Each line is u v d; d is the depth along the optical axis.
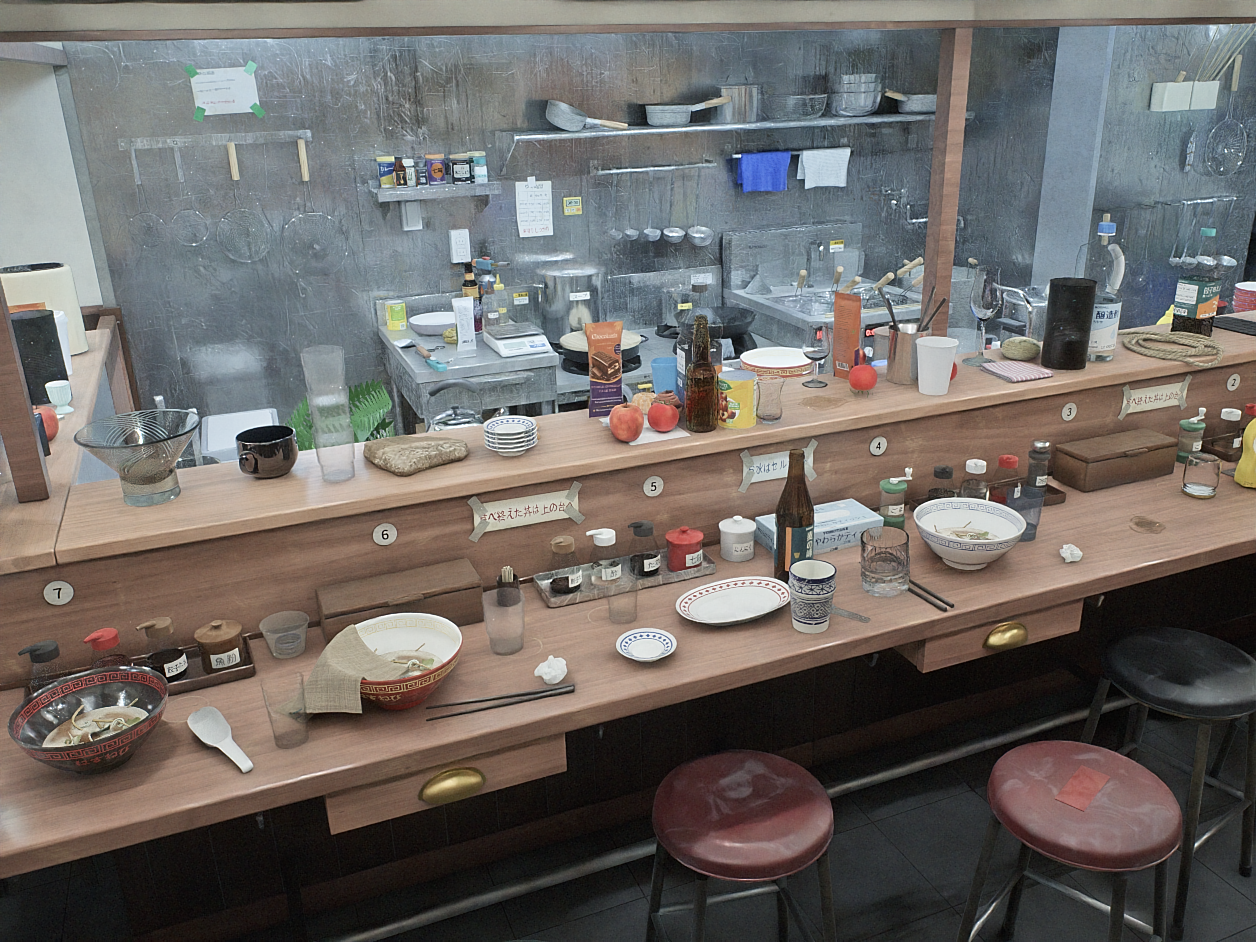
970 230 4.898
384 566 1.864
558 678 1.644
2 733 1.568
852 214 4.799
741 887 2.354
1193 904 2.274
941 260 2.381
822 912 1.788
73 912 2.334
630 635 1.757
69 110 3.512
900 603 1.873
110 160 3.602
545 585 1.961
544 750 1.607
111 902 2.360
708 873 1.696
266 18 1.713
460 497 1.877
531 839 2.472
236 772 1.466
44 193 3.559
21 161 3.504
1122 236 4.596
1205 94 4.413
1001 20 2.235
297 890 2.151
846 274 4.768
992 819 1.824
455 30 1.824
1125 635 2.277
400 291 4.126
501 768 1.587
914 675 2.791
